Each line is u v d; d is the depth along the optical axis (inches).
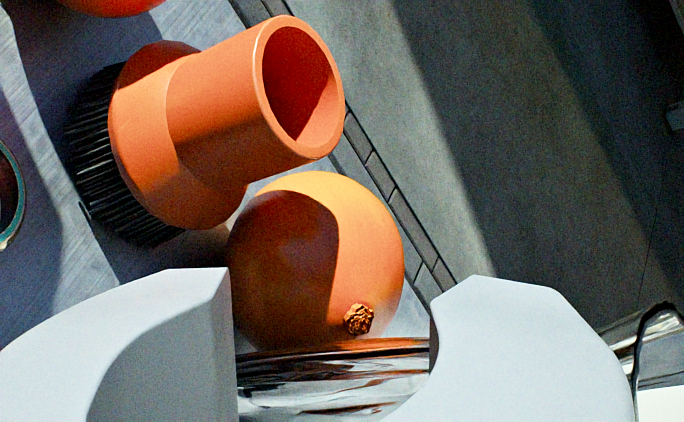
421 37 90.26
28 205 13.71
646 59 138.27
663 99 140.51
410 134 85.59
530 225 100.32
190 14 17.04
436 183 87.44
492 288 6.09
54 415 4.21
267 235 14.77
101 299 5.80
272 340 15.04
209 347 5.84
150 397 5.24
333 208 14.87
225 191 14.11
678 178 139.35
